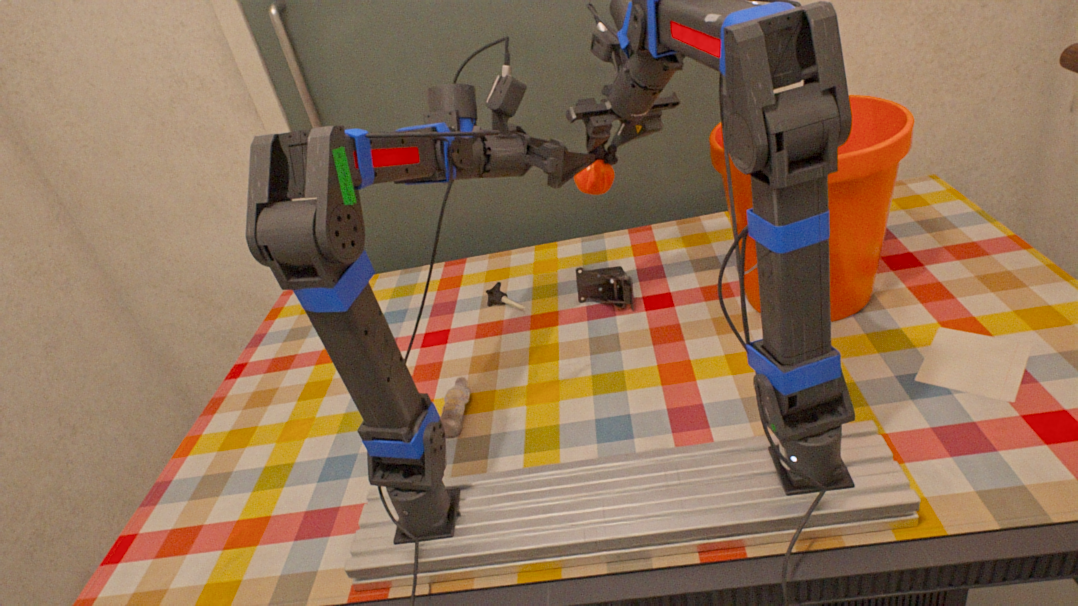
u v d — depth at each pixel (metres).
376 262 1.558
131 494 1.614
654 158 1.384
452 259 1.541
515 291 1.277
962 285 1.007
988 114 1.308
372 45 1.300
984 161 1.357
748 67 0.526
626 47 0.815
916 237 1.143
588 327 1.122
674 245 1.298
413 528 0.753
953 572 0.665
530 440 0.920
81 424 1.504
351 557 0.770
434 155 0.770
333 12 1.272
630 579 0.711
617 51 0.870
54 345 1.465
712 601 0.694
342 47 1.305
